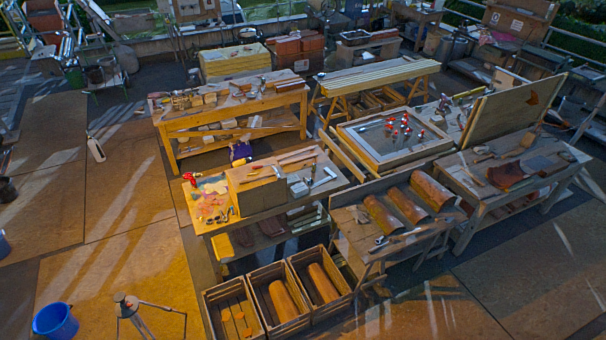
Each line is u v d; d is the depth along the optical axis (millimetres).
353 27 7976
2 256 3378
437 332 2826
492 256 3398
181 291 3120
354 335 2810
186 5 6439
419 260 3174
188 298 3067
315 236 3611
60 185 4226
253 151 4762
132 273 3266
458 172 3126
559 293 3089
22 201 4016
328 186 2989
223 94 4283
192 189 2967
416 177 3082
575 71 4689
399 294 3088
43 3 7349
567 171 3240
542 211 3812
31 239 3585
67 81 6480
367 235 2732
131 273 3266
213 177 3083
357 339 2785
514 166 3111
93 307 3006
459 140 3439
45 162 4578
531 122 3848
